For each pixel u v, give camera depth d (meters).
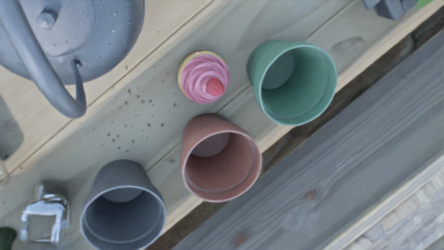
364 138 0.569
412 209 0.615
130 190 0.553
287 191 0.589
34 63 0.226
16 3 0.218
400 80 0.606
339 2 0.528
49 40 0.331
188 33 0.488
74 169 0.521
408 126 0.536
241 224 0.600
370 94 0.625
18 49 0.222
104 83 0.485
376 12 0.546
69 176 0.523
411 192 0.487
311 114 0.491
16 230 0.534
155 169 0.555
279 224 0.555
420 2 0.487
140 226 0.519
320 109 0.487
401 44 0.844
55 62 0.346
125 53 0.390
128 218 0.534
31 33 0.223
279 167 0.637
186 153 0.459
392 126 0.553
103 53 0.360
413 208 0.615
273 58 0.437
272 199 0.597
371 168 0.525
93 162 0.524
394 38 0.576
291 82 0.543
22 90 0.462
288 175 0.612
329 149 0.597
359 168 0.538
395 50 0.844
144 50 0.482
